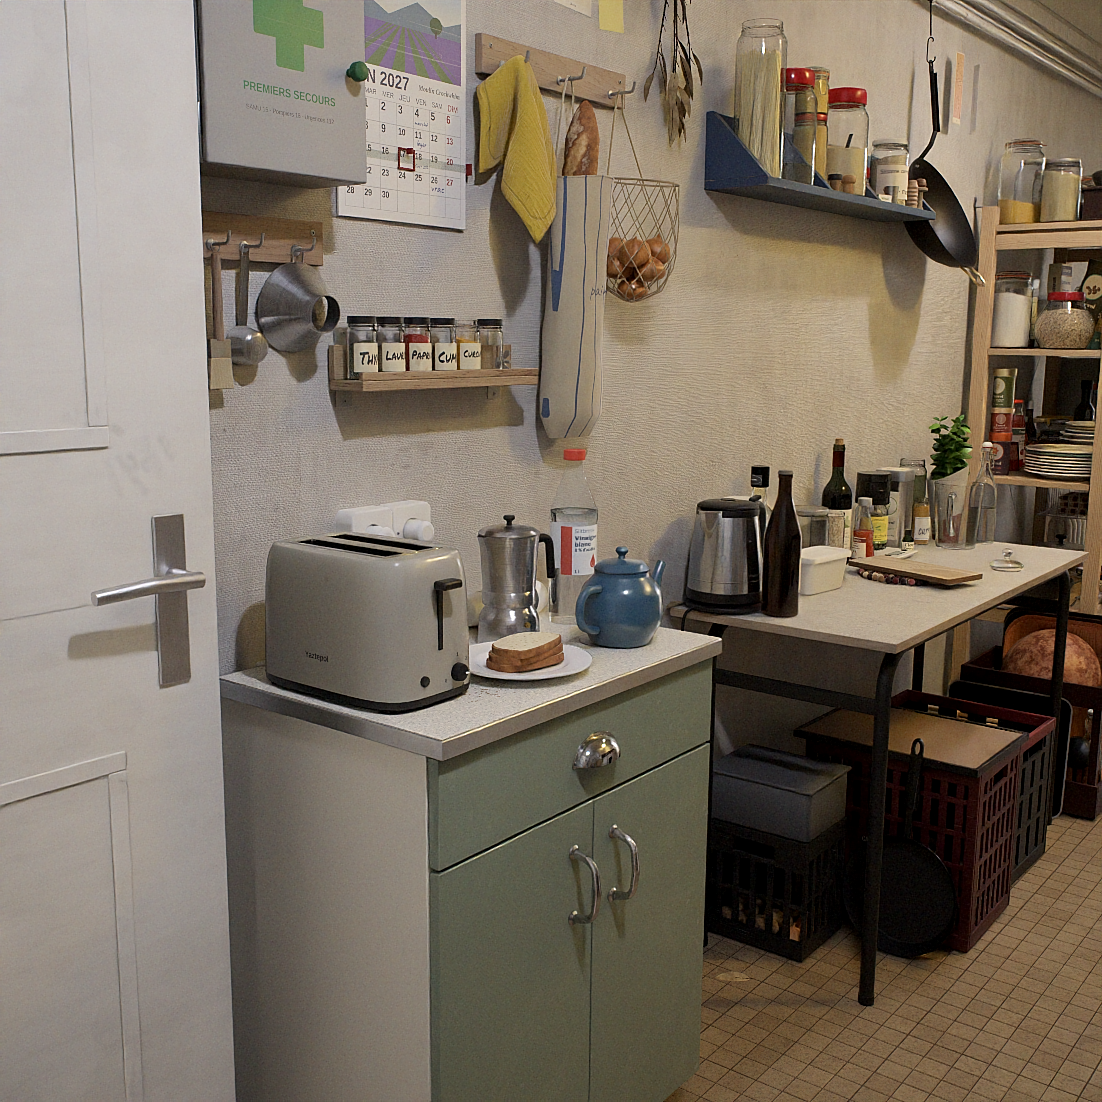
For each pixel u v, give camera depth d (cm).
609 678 169.4
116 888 139.7
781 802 262.8
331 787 156.9
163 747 142.7
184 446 140.2
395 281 188.4
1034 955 269.8
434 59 188.4
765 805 265.3
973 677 358.8
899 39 319.9
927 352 358.8
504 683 166.5
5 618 126.4
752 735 298.9
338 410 182.2
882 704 237.8
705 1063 228.6
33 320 125.0
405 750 147.6
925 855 269.4
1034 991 254.8
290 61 154.4
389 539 165.3
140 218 132.7
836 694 244.2
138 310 133.8
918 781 267.0
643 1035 189.8
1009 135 392.1
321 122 159.5
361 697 153.1
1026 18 391.8
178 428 139.3
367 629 151.2
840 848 275.8
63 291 127.1
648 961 188.4
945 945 271.9
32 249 124.0
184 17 133.9
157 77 132.3
